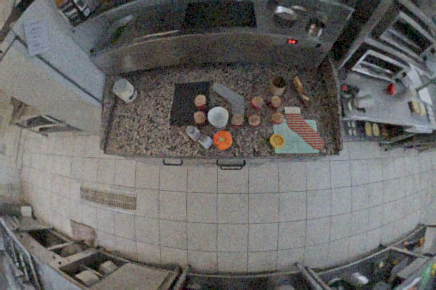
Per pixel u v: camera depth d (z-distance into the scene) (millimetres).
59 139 1694
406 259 958
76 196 1507
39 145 1689
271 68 877
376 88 786
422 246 977
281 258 1352
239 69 877
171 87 861
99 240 1389
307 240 1384
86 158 1619
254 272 1326
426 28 292
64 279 532
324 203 1463
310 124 794
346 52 648
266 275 1155
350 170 1528
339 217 1419
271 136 756
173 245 1404
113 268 1089
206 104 826
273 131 791
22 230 784
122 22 664
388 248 1083
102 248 1333
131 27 601
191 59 721
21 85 342
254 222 1449
